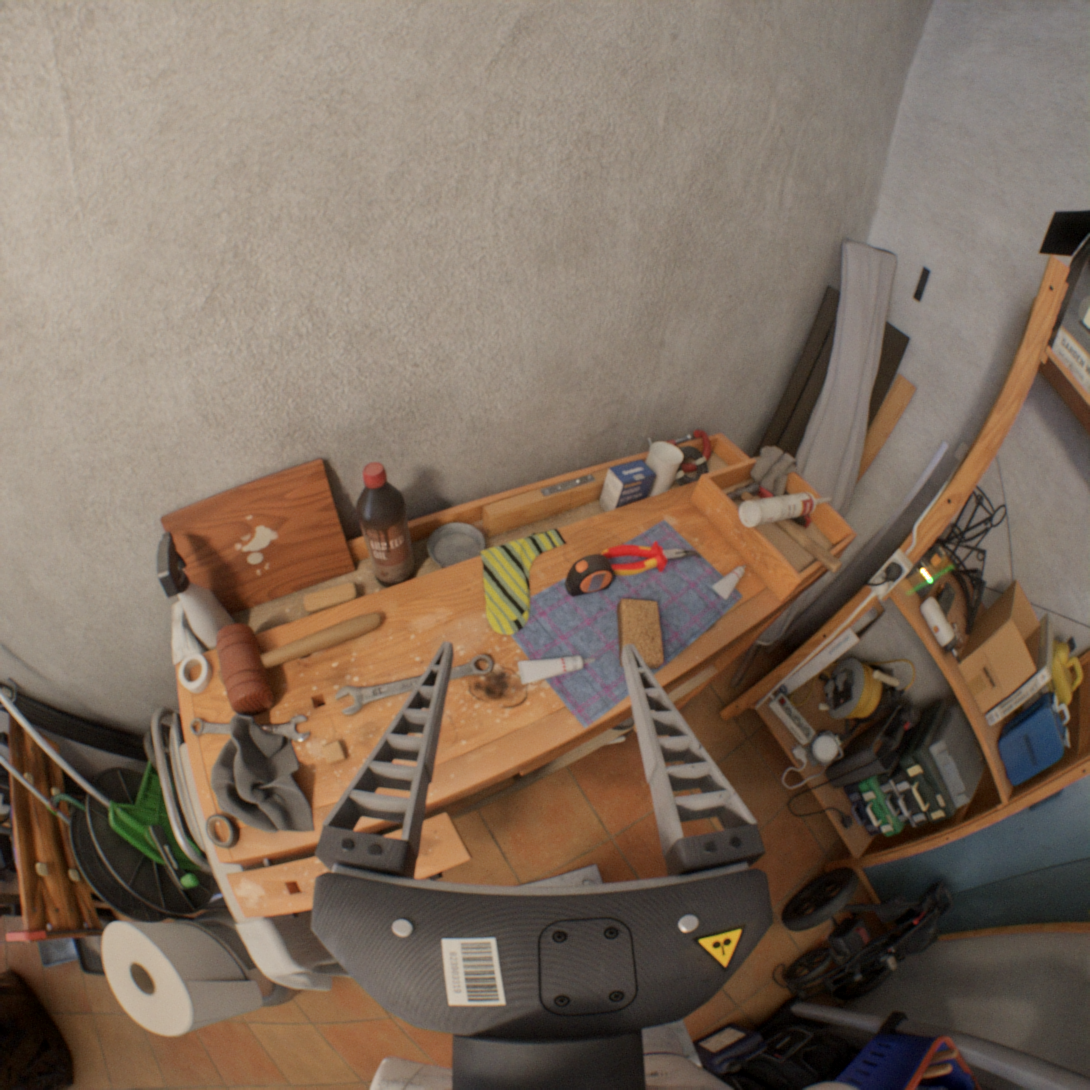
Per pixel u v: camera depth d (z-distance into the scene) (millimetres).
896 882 776
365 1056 437
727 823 126
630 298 683
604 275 625
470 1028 50
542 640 656
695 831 1180
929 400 861
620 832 1177
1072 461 373
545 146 409
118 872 294
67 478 338
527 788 1252
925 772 713
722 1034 533
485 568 731
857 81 268
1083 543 366
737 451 1067
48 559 365
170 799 445
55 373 236
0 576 265
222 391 450
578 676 624
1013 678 453
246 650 512
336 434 610
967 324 618
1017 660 447
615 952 74
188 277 312
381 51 197
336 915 77
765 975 746
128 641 599
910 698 1132
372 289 473
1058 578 483
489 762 531
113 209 158
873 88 271
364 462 679
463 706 578
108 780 464
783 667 1137
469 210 449
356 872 99
